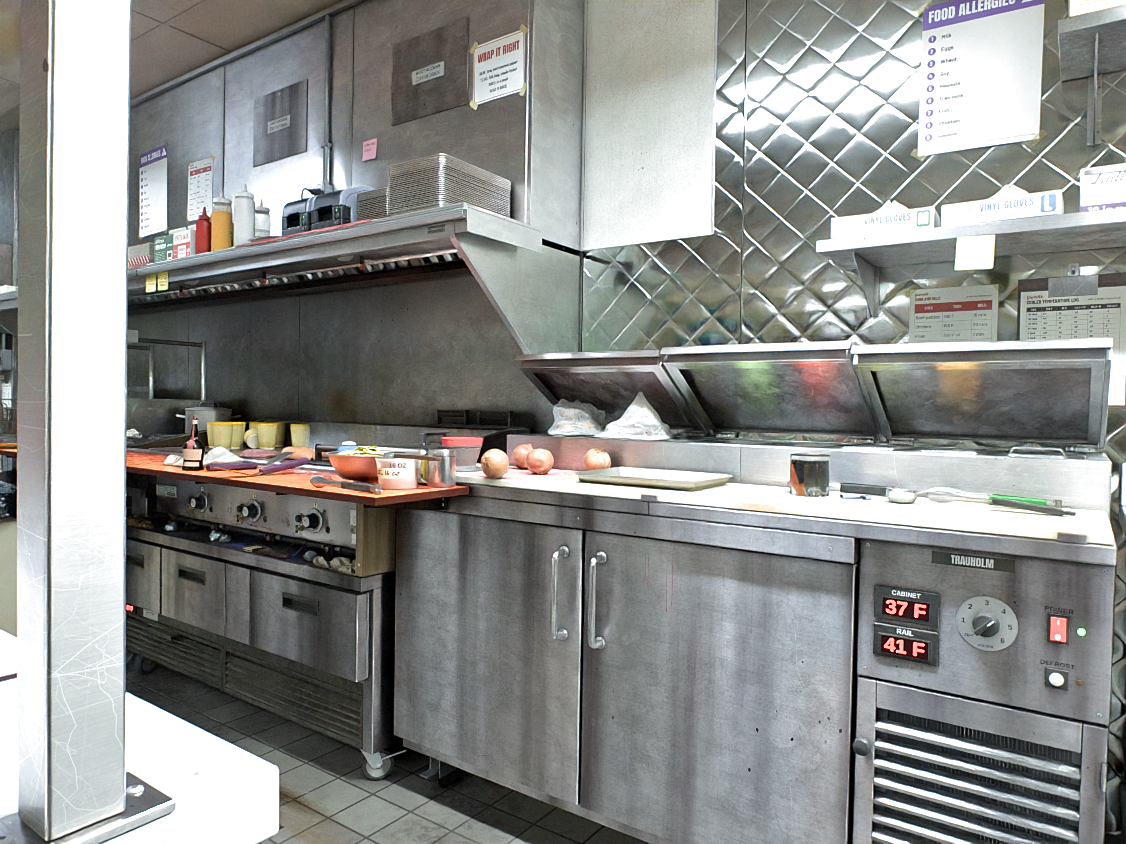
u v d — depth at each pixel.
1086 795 1.205
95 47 0.270
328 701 2.233
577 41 2.588
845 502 1.516
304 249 2.499
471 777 2.239
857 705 1.411
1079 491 1.469
